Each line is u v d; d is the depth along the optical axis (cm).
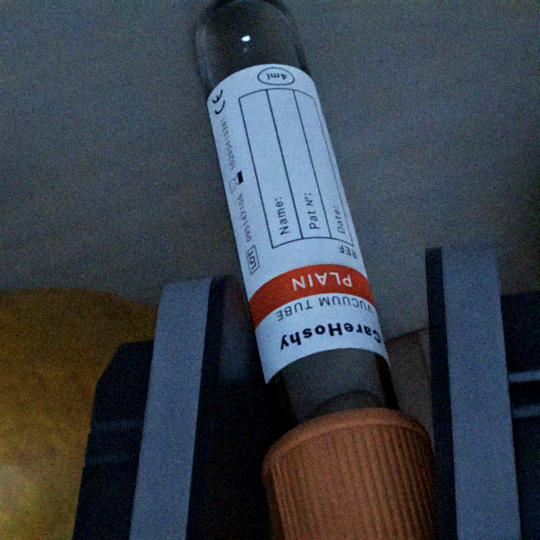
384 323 24.7
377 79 19.4
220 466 12.7
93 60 18.0
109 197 20.4
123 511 12.7
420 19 18.5
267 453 13.9
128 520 12.6
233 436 13.4
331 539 12.9
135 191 20.4
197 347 13.4
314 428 13.5
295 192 15.2
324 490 13.1
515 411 12.5
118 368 14.0
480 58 19.4
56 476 17.5
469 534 11.2
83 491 12.9
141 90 18.7
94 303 19.7
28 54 17.7
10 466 17.4
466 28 18.8
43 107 18.6
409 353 26.0
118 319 19.3
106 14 17.4
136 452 13.1
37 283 21.9
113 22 17.5
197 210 21.1
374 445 13.3
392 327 24.9
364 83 19.4
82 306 19.4
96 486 13.0
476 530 11.2
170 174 20.3
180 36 18.0
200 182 20.5
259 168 15.4
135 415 13.5
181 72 18.5
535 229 23.2
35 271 21.6
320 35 18.4
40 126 18.9
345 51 18.8
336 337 14.2
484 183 21.8
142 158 19.9
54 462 17.5
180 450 12.5
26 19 17.2
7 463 17.4
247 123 15.8
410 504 13.1
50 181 19.9
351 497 13.0
